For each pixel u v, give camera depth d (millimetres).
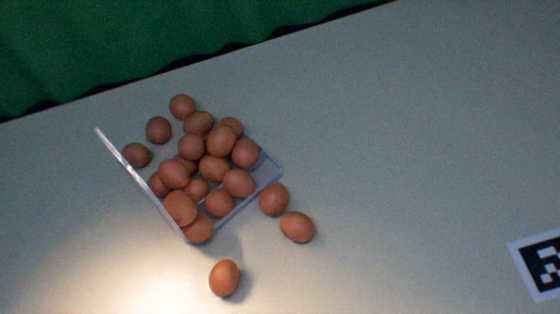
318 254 923
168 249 979
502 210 898
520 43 1035
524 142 944
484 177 930
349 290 887
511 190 911
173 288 944
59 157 1117
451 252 883
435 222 910
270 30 1156
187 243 978
